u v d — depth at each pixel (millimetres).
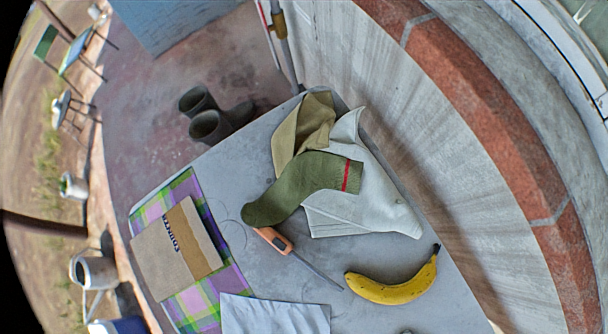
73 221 1049
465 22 205
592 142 167
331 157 413
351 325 346
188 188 412
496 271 356
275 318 347
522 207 189
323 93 467
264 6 844
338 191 404
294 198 397
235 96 1308
